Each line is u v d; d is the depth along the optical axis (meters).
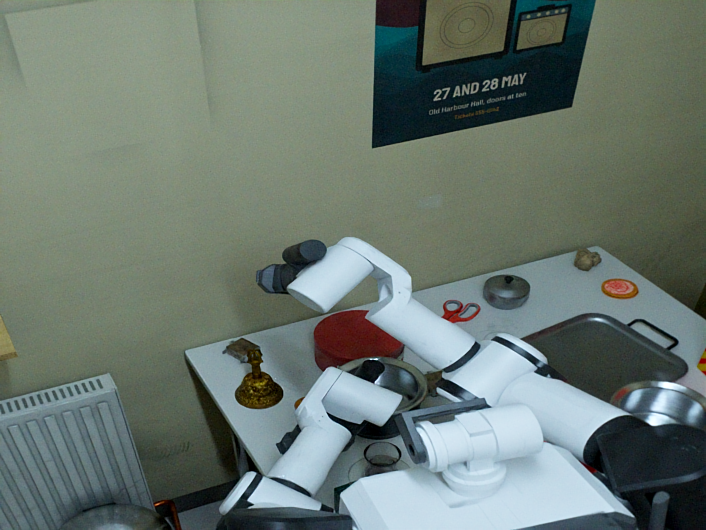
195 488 2.353
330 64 1.559
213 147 1.596
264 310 1.953
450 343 1.220
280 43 1.494
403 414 0.938
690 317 1.965
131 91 1.459
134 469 2.032
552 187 2.004
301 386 1.830
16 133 1.439
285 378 1.851
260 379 1.763
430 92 1.682
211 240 1.752
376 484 1.001
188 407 2.099
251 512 0.957
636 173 2.075
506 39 1.657
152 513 1.999
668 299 2.019
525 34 1.665
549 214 2.068
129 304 1.796
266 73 1.526
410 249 1.982
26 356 1.797
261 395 1.769
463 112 1.748
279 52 1.506
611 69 1.809
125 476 2.028
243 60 1.492
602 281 2.081
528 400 1.157
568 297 2.037
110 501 2.087
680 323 1.950
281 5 1.445
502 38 1.652
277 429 1.736
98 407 1.827
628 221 2.196
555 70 1.755
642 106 1.920
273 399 1.782
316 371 1.865
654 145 2.026
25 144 1.459
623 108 1.903
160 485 2.286
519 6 1.614
